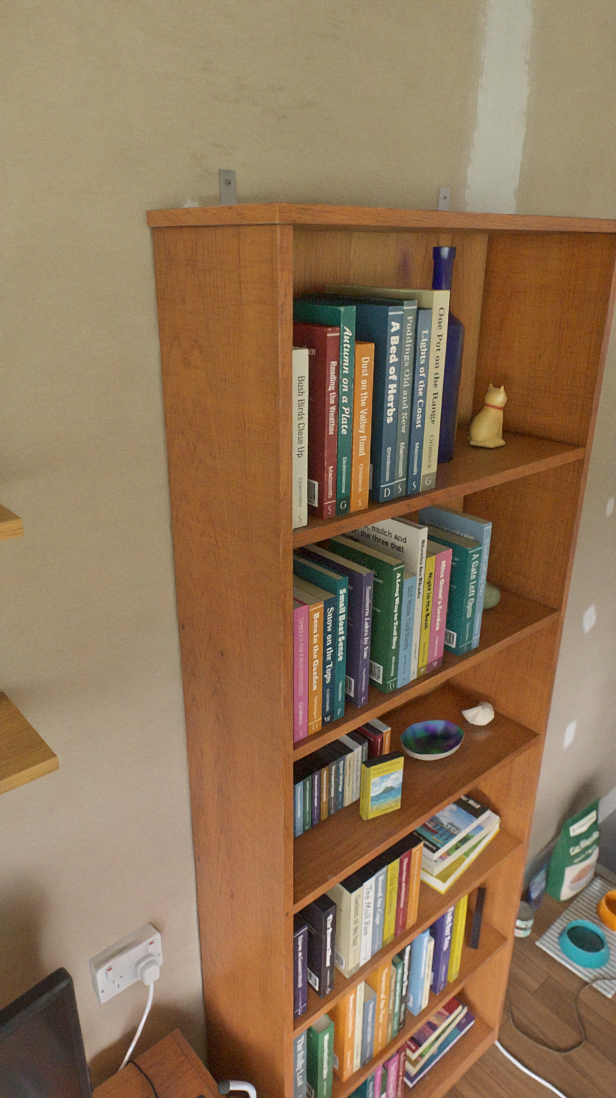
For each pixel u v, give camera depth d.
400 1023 1.431
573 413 1.205
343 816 1.215
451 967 1.521
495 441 1.192
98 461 0.923
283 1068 1.167
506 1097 1.702
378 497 0.932
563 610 1.322
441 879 1.400
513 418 1.295
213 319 0.812
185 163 0.881
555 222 0.960
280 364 0.745
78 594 0.960
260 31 0.893
